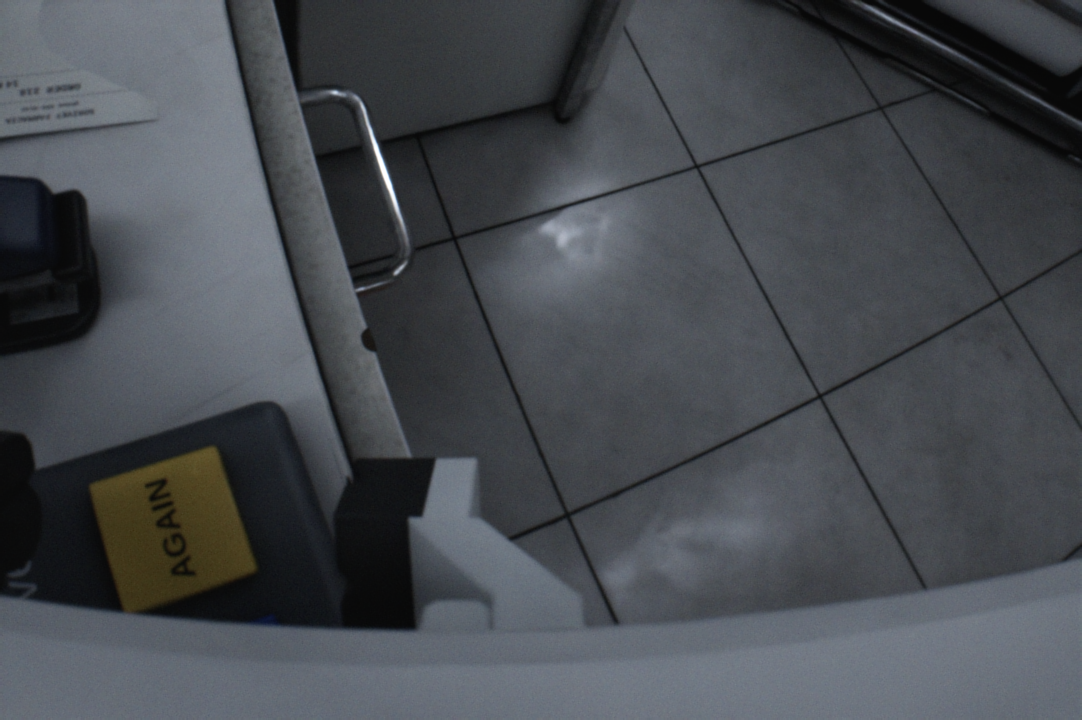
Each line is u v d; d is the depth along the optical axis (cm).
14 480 8.6
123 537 16.4
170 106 26.7
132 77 26.8
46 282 19.8
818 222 143.1
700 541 105.1
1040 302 146.4
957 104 170.8
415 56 111.6
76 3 27.6
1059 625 5.3
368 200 120.7
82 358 21.1
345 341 26.0
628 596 98.0
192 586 16.3
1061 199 163.6
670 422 114.4
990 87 177.0
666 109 147.9
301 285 26.6
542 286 121.3
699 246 133.4
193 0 29.4
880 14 162.2
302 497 18.9
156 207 24.5
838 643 5.3
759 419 118.5
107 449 18.0
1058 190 164.9
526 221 126.9
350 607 8.2
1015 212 157.8
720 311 127.5
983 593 5.9
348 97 39.8
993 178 161.5
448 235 121.5
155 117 26.2
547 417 109.7
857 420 122.7
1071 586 5.8
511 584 7.1
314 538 18.4
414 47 109.9
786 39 167.0
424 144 129.2
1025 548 116.3
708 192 140.1
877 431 122.4
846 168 152.0
